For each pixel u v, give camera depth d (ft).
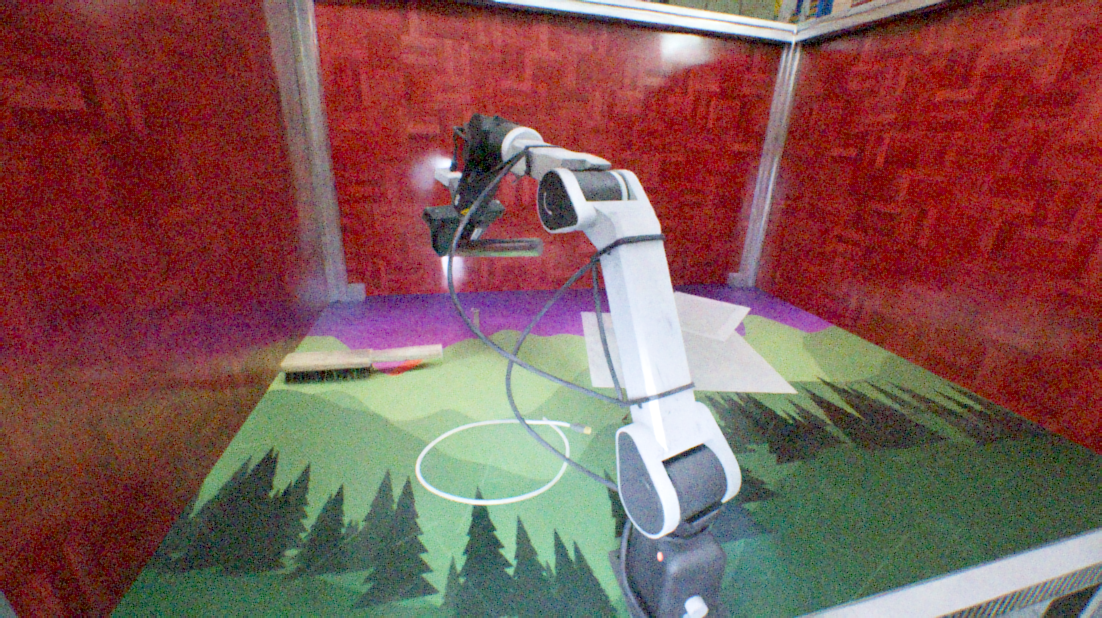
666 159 3.982
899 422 2.309
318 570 1.366
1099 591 2.040
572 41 3.441
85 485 1.140
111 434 1.239
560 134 3.671
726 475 1.237
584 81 3.569
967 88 2.608
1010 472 1.962
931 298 2.871
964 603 1.367
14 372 0.965
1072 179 2.172
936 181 2.808
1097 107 2.069
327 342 2.869
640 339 1.204
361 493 1.674
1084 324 2.153
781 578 1.419
